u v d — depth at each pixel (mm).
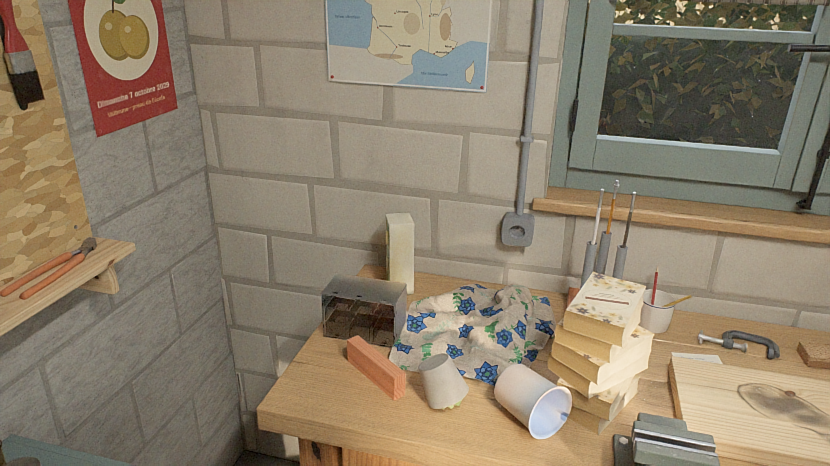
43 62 1179
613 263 1570
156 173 1576
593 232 1402
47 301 1124
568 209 1518
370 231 1728
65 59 1253
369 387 1267
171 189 1645
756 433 1111
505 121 1496
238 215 1829
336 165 1672
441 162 1585
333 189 1704
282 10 1530
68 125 1284
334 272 1820
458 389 1181
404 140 1587
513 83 1453
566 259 1604
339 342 1411
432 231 1676
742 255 1473
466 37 1432
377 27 1478
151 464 1714
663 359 1373
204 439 1973
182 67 1626
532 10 1375
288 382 1277
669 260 1528
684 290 1552
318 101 1606
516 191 1562
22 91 1110
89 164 1352
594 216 1508
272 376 2069
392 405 1217
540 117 1469
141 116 1489
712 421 1137
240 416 2196
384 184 1656
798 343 1440
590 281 1206
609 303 1129
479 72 1457
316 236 1786
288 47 1568
